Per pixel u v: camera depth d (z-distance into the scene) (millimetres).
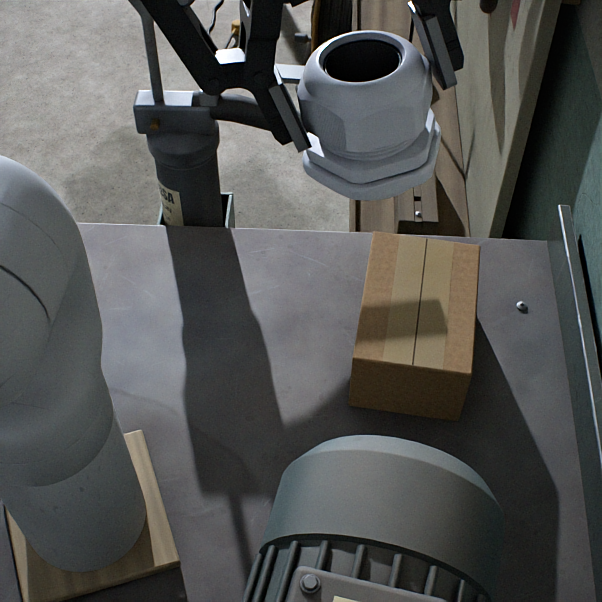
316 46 2191
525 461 688
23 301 384
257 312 775
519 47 870
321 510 500
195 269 804
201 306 779
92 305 474
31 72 2391
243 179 2134
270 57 360
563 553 642
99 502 554
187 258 811
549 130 902
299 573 433
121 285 793
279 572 497
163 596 623
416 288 702
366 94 367
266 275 800
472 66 1168
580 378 695
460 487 508
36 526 557
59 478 506
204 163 808
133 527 619
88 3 2590
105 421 518
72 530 562
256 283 794
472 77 1167
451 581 482
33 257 395
